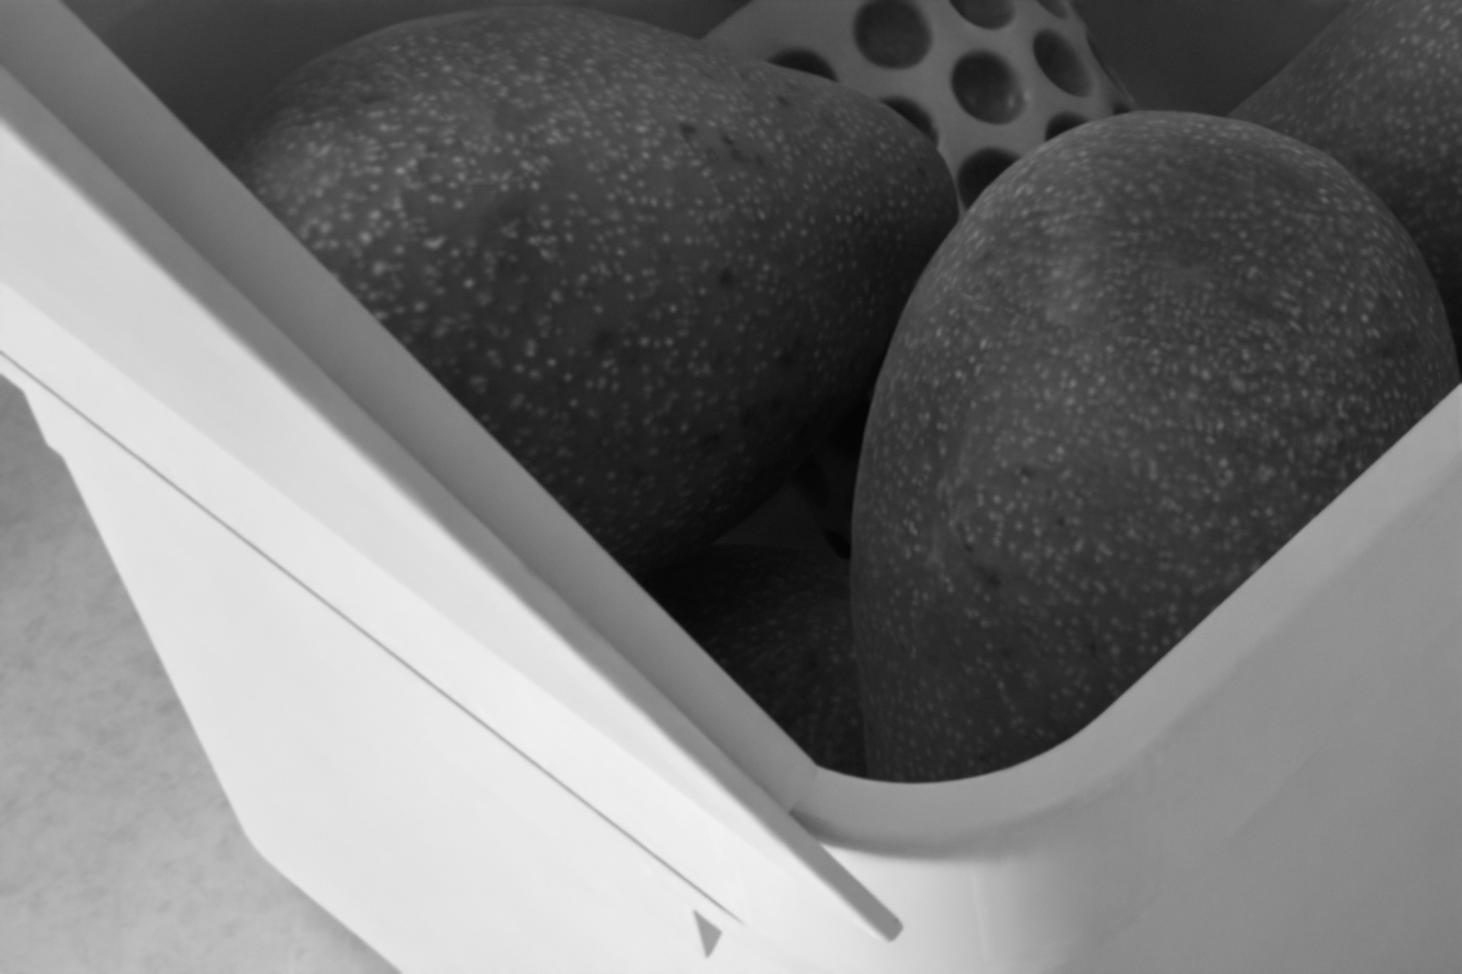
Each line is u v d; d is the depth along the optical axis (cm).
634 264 37.4
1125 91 48.4
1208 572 35.3
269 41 43.1
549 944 40.2
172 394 26.8
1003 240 36.5
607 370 37.2
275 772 43.5
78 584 50.9
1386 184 41.0
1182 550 35.2
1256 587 32.5
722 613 41.6
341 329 21.3
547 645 24.5
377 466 20.5
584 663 23.5
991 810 31.1
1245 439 35.2
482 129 37.2
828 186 40.0
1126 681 35.6
